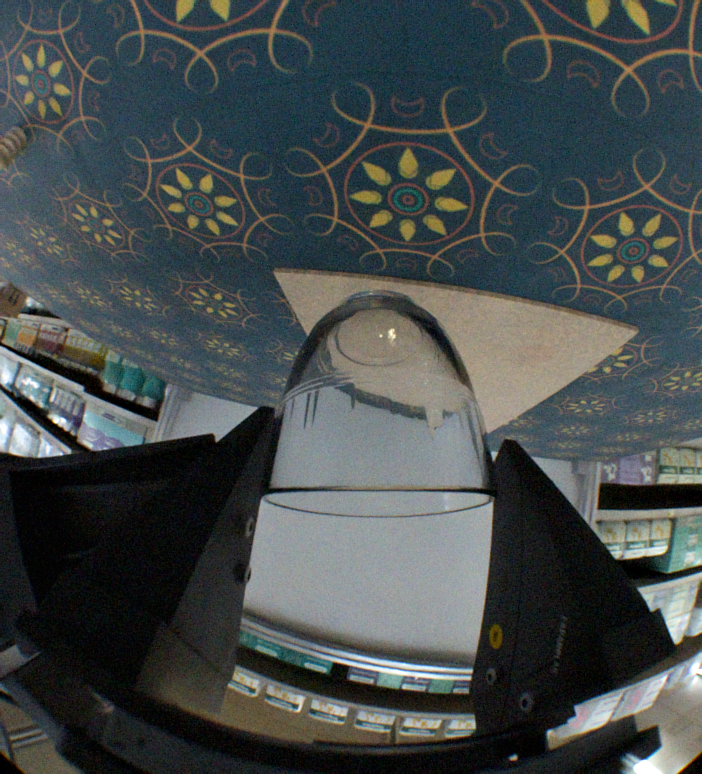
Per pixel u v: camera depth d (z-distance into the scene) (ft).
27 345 5.549
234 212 0.522
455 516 2.285
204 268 0.733
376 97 0.280
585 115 0.207
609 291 0.458
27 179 0.386
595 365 0.725
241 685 2.612
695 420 0.832
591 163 0.262
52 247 0.700
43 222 0.564
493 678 0.175
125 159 0.390
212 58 0.231
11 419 4.896
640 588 2.217
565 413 1.157
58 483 0.230
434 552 2.199
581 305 0.527
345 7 0.170
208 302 0.923
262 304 0.867
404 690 2.709
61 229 0.601
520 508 0.261
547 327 0.618
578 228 0.367
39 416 5.368
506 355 0.795
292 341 1.089
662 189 0.229
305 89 0.280
